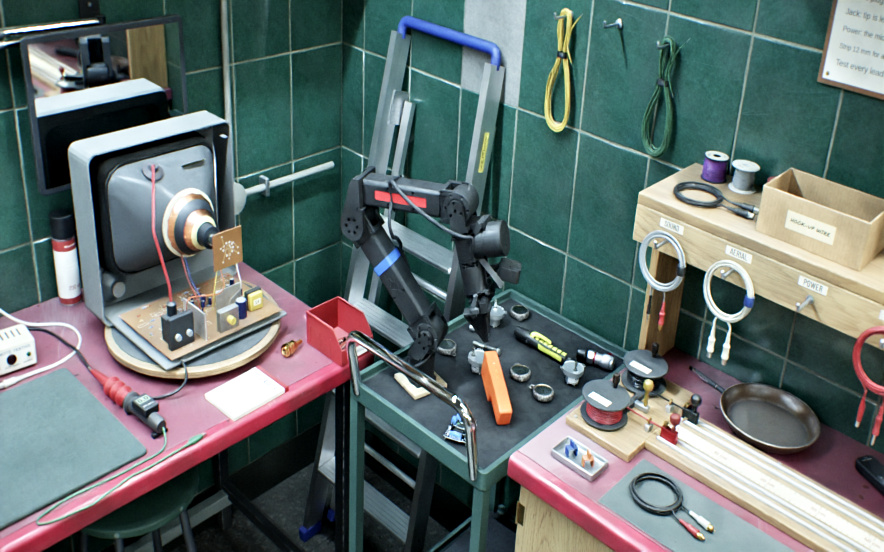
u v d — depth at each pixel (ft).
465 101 7.821
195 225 6.355
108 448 5.651
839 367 6.008
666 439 5.757
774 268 5.295
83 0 6.691
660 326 5.873
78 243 6.553
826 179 5.771
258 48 8.043
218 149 7.149
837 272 5.041
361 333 6.166
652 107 6.469
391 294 6.403
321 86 8.736
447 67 7.876
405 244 8.001
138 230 6.423
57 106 6.503
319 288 9.497
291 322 7.135
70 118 6.603
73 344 6.654
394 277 6.346
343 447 7.244
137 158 6.457
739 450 5.719
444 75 7.924
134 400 5.865
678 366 6.657
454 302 7.706
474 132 7.418
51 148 6.556
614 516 5.235
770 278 5.328
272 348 6.801
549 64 7.095
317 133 8.866
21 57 6.239
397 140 8.333
